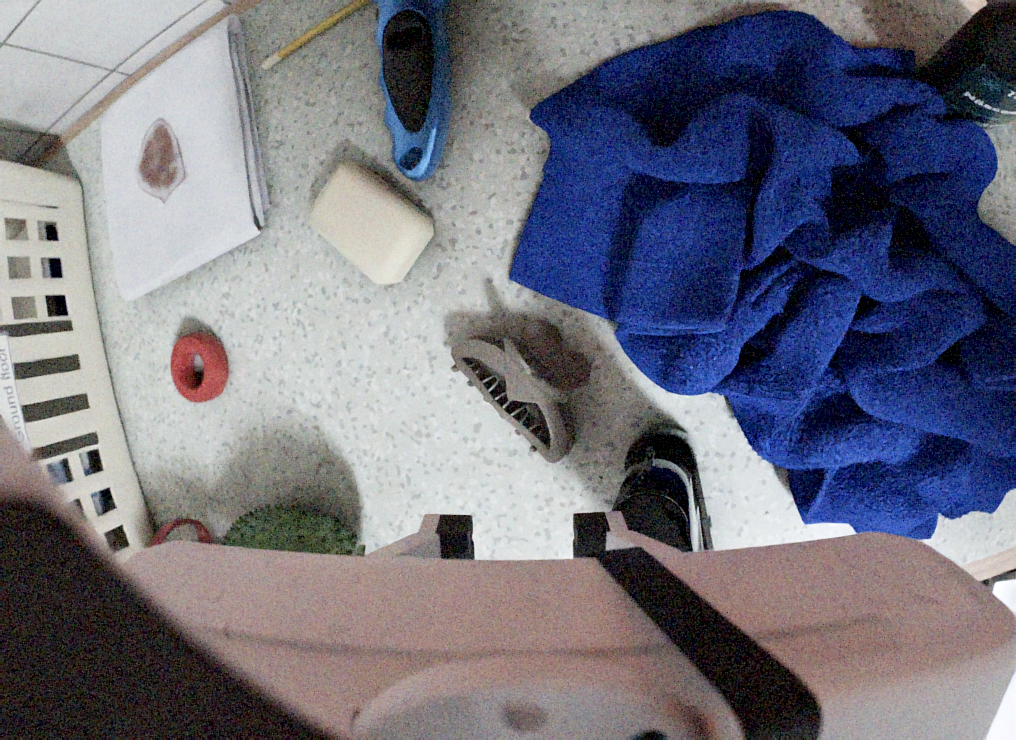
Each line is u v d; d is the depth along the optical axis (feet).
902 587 0.374
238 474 1.594
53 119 1.565
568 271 1.316
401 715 0.245
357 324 1.454
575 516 0.602
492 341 1.328
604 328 1.333
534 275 1.331
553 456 1.300
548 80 1.294
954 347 1.110
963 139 0.969
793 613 0.363
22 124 1.468
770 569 0.423
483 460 1.425
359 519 1.519
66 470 1.514
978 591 0.323
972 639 0.261
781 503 1.295
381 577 0.413
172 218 1.461
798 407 1.092
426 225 1.325
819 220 1.052
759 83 1.172
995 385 0.993
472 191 1.358
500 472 1.420
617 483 1.366
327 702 0.274
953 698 0.237
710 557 0.447
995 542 1.190
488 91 1.324
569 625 0.364
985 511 1.135
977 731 0.247
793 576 0.410
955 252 0.990
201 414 1.601
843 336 1.074
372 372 1.460
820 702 0.233
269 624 0.340
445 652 0.335
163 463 1.667
